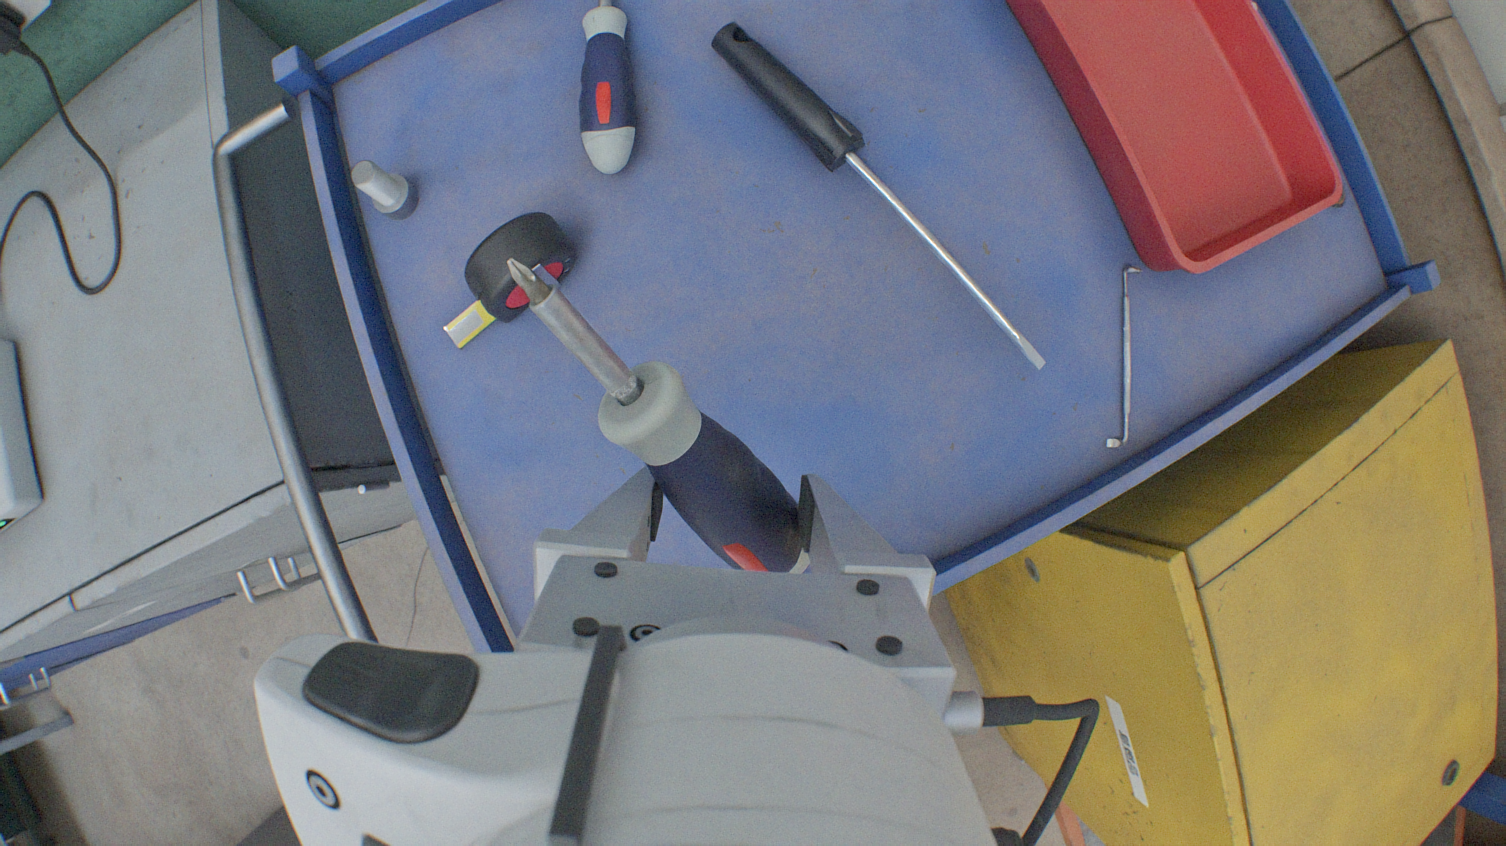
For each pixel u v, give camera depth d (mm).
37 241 442
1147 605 524
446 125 482
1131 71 516
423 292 472
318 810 89
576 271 479
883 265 492
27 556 417
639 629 149
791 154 495
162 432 441
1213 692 465
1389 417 493
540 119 487
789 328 485
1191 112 517
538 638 140
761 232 489
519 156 484
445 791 78
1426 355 510
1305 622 472
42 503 424
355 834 87
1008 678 1070
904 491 480
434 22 476
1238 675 465
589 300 478
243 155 483
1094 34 517
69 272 438
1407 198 543
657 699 92
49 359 436
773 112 497
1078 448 490
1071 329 497
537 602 156
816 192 493
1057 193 505
